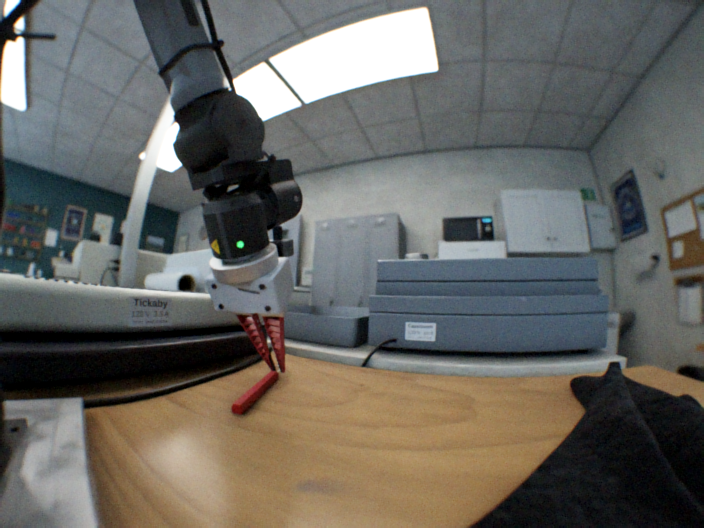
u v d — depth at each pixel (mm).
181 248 4401
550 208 1647
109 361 170
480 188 2218
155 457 94
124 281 907
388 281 507
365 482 108
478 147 2247
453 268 451
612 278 1482
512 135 1891
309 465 123
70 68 691
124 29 658
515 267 397
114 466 70
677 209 571
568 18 509
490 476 96
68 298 135
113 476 62
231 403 199
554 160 1850
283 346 276
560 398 171
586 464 67
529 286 381
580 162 1695
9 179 1192
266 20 965
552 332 328
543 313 341
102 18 494
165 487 74
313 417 191
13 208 1343
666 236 710
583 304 304
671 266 674
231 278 196
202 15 808
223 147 158
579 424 108
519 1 570
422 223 2455
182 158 171
